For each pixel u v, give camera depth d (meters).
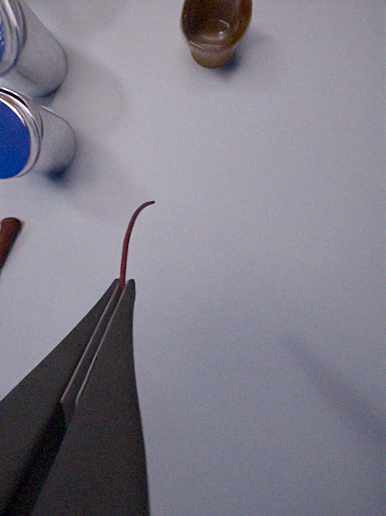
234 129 0.345
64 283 0.395
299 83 0.330
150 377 0.392
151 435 0.402
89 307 0.393
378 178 0.330
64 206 0.383
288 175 0.343
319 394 0.364
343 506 0.374
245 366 0.373
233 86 0.340
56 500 0.077
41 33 0.304
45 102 0.372
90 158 0.372
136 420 0.091
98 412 0.093
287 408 0.372
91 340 0.130
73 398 0.108
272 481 0.383
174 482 0.403
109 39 0.353
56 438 0.098
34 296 0.403
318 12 0.322
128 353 0.120
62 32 0.360
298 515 0.382
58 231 0.388
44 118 0.295
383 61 0.320
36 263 0.397
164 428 0.398
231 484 0.392
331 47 0.323
